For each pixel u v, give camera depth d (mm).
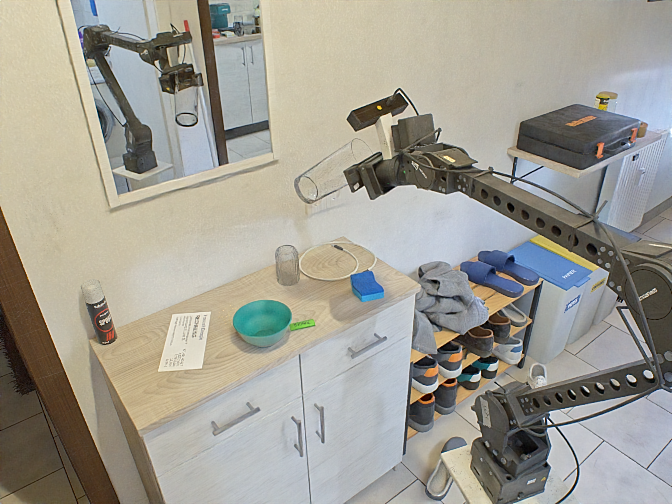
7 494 1859
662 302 515
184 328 1323
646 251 543
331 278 1505
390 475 1919
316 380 1375
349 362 1433
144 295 1356
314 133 1480
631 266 549
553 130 1958
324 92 1443
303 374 1331
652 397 2203
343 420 1536
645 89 2681
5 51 954
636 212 3042
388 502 1828
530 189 2356
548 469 855
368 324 1415
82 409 1379
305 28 1325
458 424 2112
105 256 1246
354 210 1709
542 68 2032
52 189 1108
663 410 2141
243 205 1433
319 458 1542
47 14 971
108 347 1269
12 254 1096
